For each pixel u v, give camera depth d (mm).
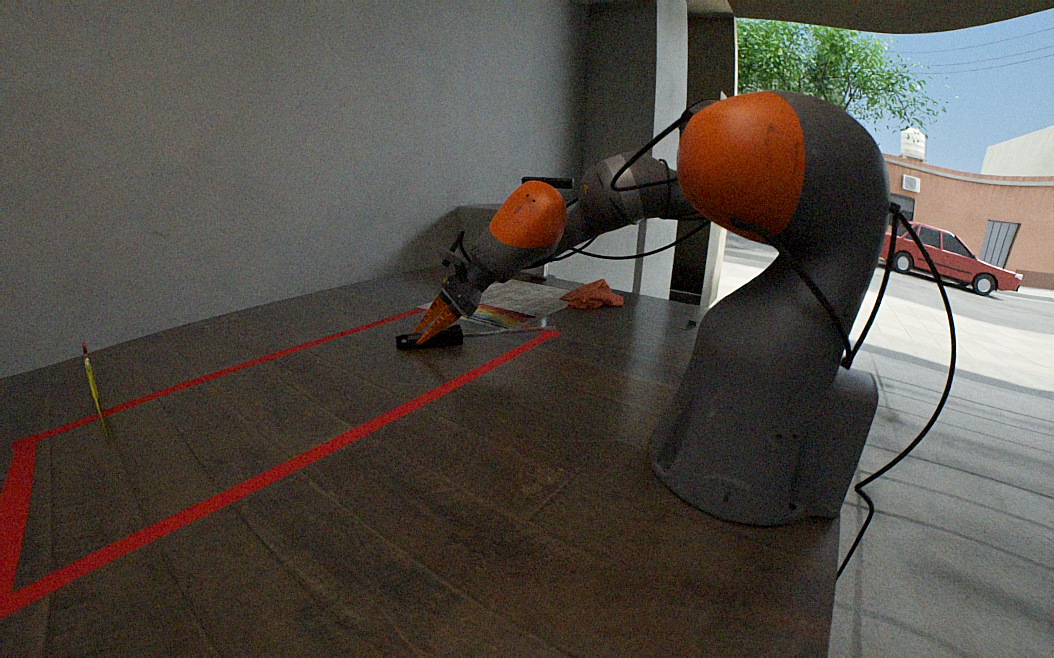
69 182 694
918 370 2738
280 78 1095
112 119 738
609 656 279
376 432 568
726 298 473
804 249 393
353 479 472
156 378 656
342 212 1397
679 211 784
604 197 769
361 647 276
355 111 1338
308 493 441
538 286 1365
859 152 318
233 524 379
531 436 576
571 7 2195
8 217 616
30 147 619
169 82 831
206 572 313
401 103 1480
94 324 817
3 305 634
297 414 596
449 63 1610
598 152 2569
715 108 377
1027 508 1252
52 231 686
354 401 643
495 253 806
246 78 1010
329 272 1408
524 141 2122
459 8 1567
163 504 381
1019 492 1336
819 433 398
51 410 500
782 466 399
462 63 1665
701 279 4640
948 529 1181
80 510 335
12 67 579
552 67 2176
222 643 249
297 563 347
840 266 363
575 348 882
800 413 393
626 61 2311
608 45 2342
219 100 968
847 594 1028
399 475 486
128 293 888
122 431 490
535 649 287
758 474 405
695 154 386
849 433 385
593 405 661
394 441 551
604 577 356
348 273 1471
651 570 362
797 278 398
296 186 1239
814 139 324
